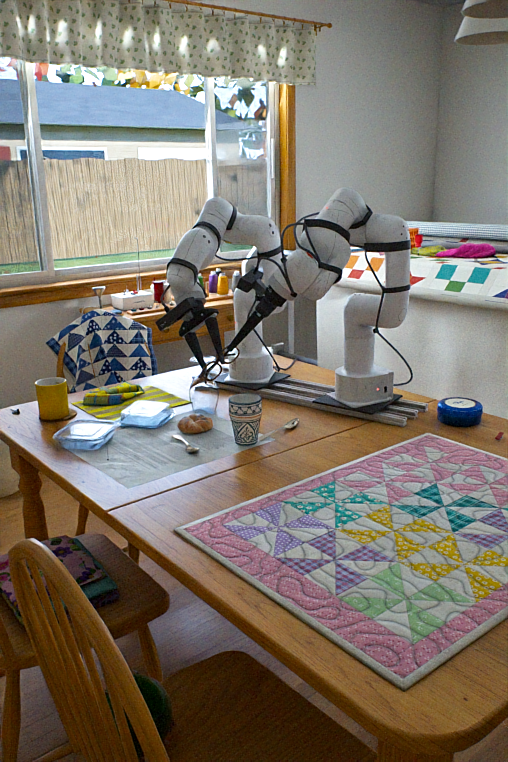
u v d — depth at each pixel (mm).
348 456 1524
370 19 4203
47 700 1871
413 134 4667
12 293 3140
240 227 1830
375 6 4206
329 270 1558
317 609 981
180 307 1664
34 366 3328
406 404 1818
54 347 2243
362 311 1716
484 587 1024
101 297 3473
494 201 4577
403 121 4579
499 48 4342
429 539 1162
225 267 3862
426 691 827
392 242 1605
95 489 1389
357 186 4440
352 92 4239
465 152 4674
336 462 1494
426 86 4646
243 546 1153
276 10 3762
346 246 1586
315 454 1539
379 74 4349
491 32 1483
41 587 893
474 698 814
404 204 4763
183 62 3438
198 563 1113
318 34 3978
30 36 2965
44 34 2957
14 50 2876
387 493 1333
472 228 3421
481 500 1296
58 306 3340
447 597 1002
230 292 3652
